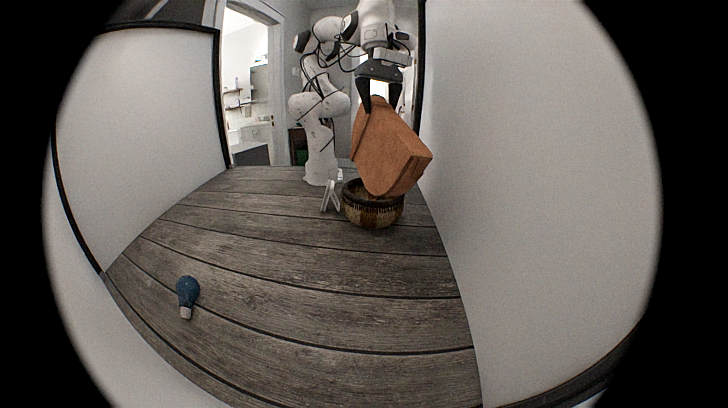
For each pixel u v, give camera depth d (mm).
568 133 99
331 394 190
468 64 298
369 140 418
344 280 388
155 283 296
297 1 1327
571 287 89
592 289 59
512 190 216
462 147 389
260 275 384
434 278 386
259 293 343
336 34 478
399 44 315
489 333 210
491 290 239
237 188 779
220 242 466
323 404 175
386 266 423
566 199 113
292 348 253
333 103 642
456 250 398
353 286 375
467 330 269
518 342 141
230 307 302
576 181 97
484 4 150
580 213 92
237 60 2200
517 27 111
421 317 307
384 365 233
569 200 109
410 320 303
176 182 651
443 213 504
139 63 236
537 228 160
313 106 623
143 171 447
